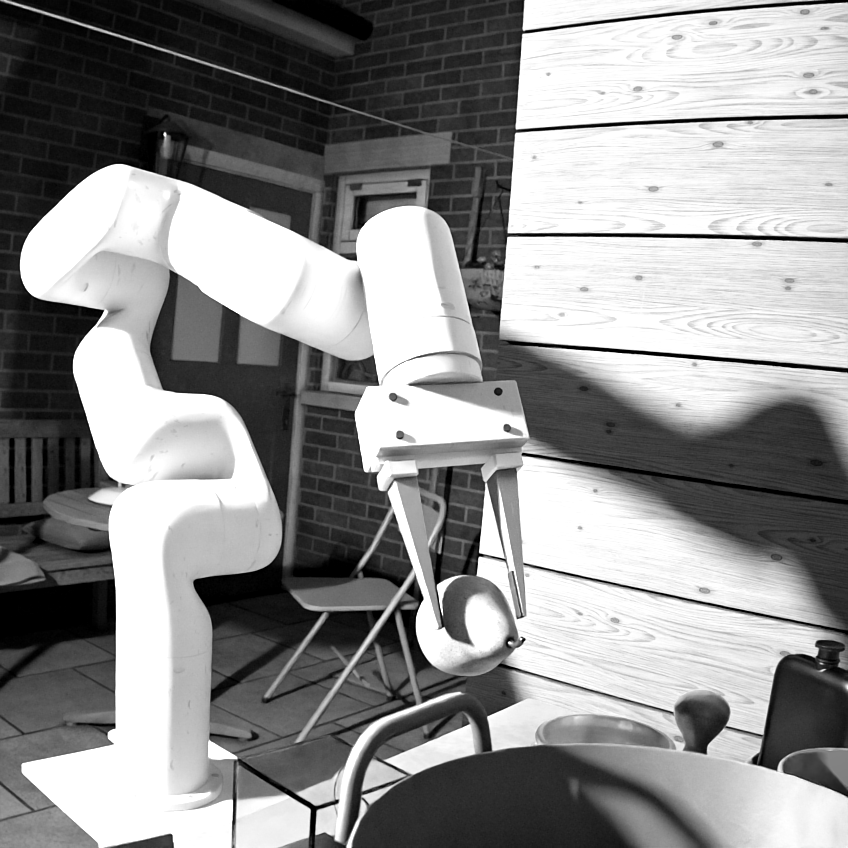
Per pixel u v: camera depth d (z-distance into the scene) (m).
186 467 0.928
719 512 0.895
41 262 0.885
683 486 0.919
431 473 4.189
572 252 0.997
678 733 0.917
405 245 0.680
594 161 0.978
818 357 0.832
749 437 0.876
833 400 0.823
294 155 4.425
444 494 4.144
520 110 1.035
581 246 0.990
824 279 0.827
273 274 0.679
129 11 3.585
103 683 3.125
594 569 0.981
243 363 4.365
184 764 0.862
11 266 3.349
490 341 3.993
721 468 0.894
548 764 0.471
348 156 4.491
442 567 4.151
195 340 4.125
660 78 0.927
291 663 3.158
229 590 4.422
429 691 3.416
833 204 0.819
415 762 0.741
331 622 4.220
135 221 0.835
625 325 0.959
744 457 0.879
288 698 3.207
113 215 0.820
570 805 0.469
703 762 0.466
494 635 0.600
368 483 4.418
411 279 0.669
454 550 4.111
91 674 3.196
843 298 0.816
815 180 0.829
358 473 4.457
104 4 3.485
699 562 0.907
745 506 0.878
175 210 0.850
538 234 1.034
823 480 0.829
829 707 0.622
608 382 0.972
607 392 0.972
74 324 3.606
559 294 1.007
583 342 0.990
